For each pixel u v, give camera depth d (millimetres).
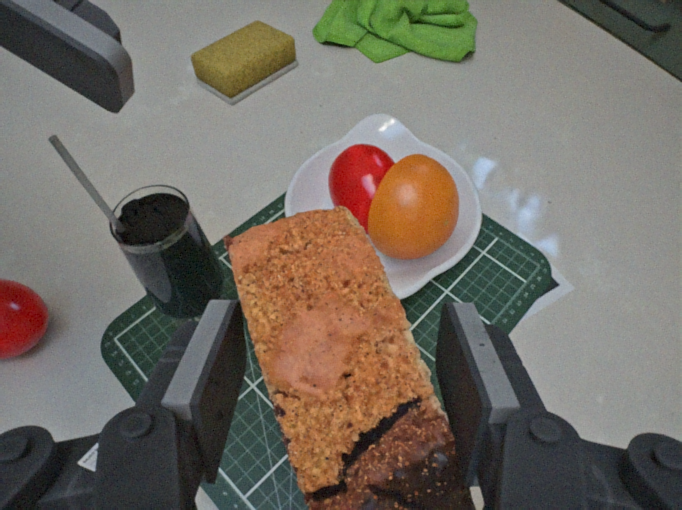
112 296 350
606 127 456
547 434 68
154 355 319
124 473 63
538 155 432
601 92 490
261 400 300
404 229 304
